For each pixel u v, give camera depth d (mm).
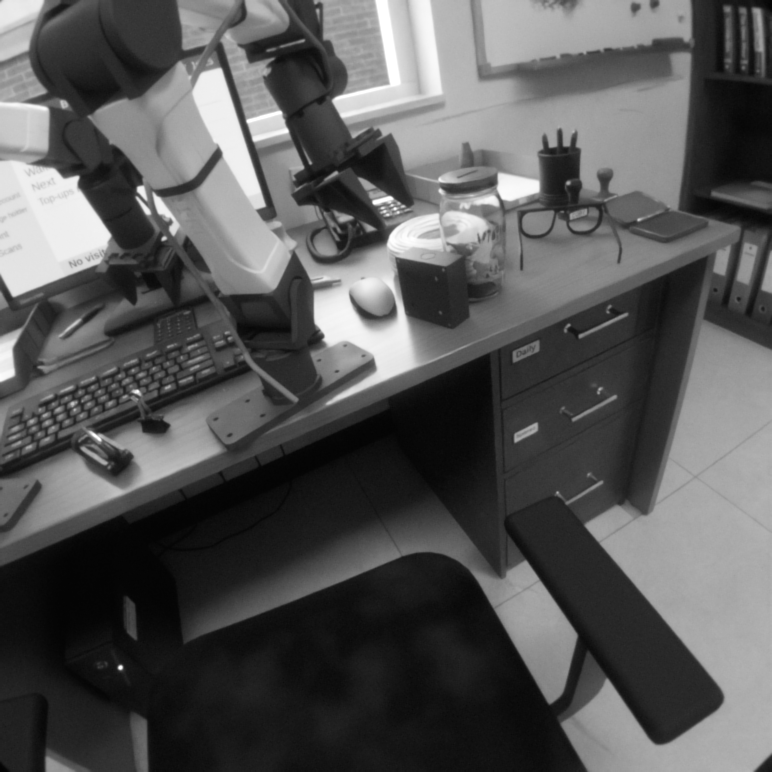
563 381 815
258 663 558
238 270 415
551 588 406
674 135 1488
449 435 1020
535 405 813
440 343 564
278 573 1215
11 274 723
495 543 1022
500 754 433
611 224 667
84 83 279
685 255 647
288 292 457
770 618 863
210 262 417
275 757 464
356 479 1437
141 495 459
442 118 1138
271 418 488
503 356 719
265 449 497
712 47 1328
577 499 1051
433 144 1163
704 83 1387
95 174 533
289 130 508
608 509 1180
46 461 519
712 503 1122
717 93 1432
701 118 1456
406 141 1130
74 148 482
